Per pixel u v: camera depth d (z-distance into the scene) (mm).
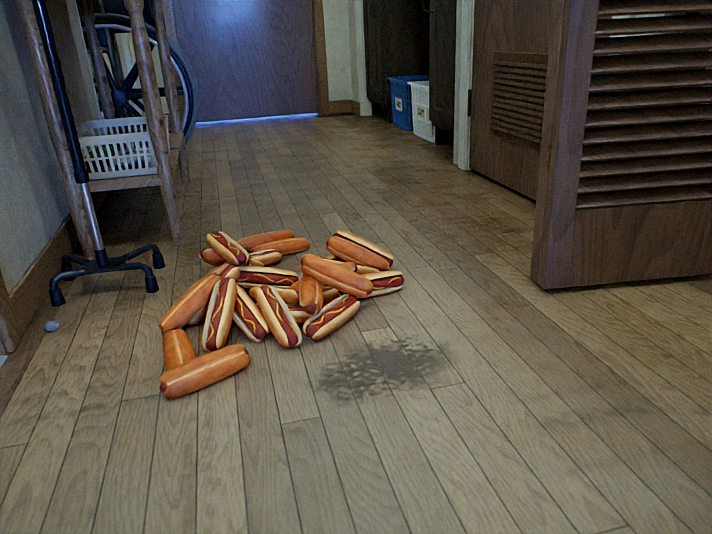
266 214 1686
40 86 1251
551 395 814
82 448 754
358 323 1038
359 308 1094
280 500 655
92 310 1138
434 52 2312
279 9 3330
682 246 1100
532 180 1649
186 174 2091
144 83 1301
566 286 1104
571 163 1005
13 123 1190
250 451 734
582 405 790
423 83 2756
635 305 1054
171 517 639
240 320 1009
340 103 3616
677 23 940
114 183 1369
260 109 3516
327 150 2537
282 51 3422
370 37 3172
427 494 653
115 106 2165
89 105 1940
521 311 1053
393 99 3030
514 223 1511
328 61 3511
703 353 896
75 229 1506
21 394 876
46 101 1264
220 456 727
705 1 934
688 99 987
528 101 1603
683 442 713
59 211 1424
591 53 933
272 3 3309
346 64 3545
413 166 2174
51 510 656
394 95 3007
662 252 1100
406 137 2745
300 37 3418
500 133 1788
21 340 1036
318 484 675
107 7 2100
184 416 807
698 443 710
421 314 1060
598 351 915
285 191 1919
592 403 793
